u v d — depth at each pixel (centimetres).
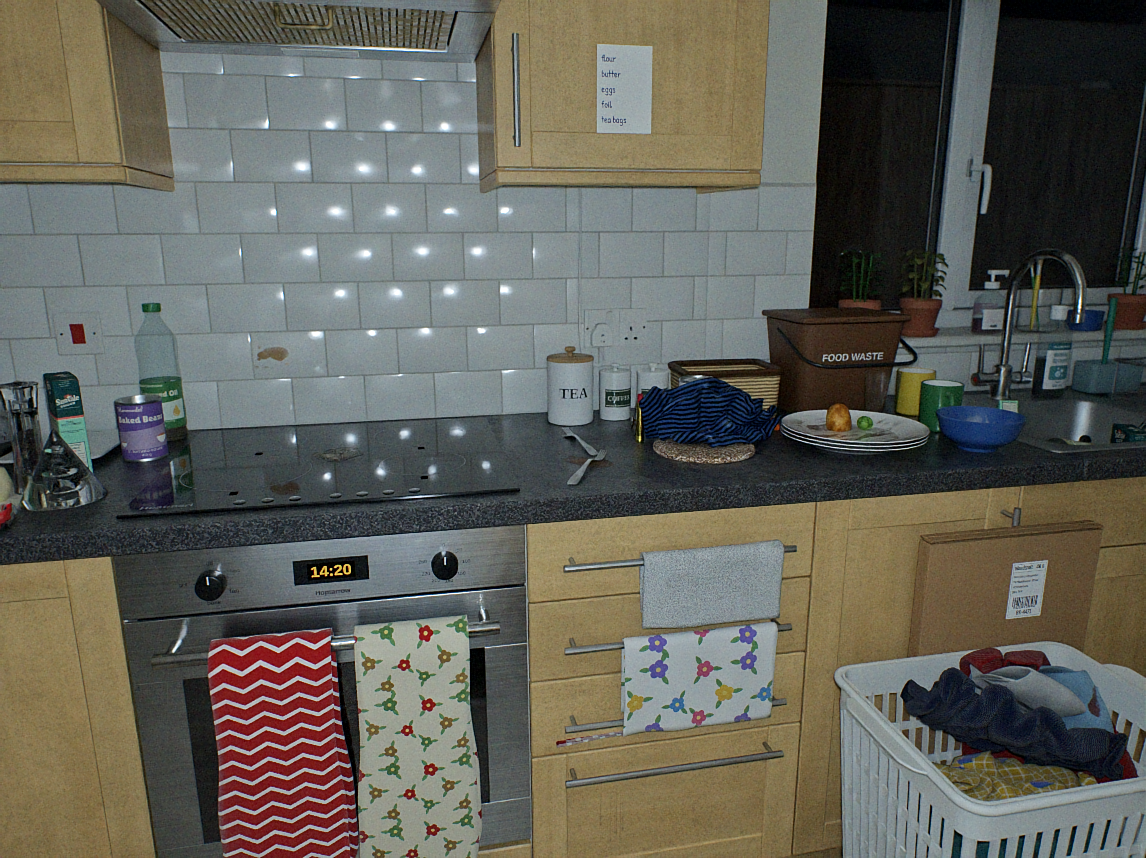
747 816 149.0
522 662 131.5
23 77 122.9
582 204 175.0
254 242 163.3
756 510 133.9
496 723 133.2
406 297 172.0
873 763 124.4
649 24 139.8
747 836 149.5
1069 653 139.6
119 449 154.0
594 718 136.8
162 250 160.4
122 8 122.8
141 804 123.8
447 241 171.0
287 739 117.3
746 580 131.2
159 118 149.9
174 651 115.6
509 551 126.6
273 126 159.2
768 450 150.8
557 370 168.7
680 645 131.7
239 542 115.6
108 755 120.9
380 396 175.7
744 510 133.5
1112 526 150.1
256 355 168.5
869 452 144.5
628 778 136.3
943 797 107.1
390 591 124.1
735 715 137.1
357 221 166.4
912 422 157.0
